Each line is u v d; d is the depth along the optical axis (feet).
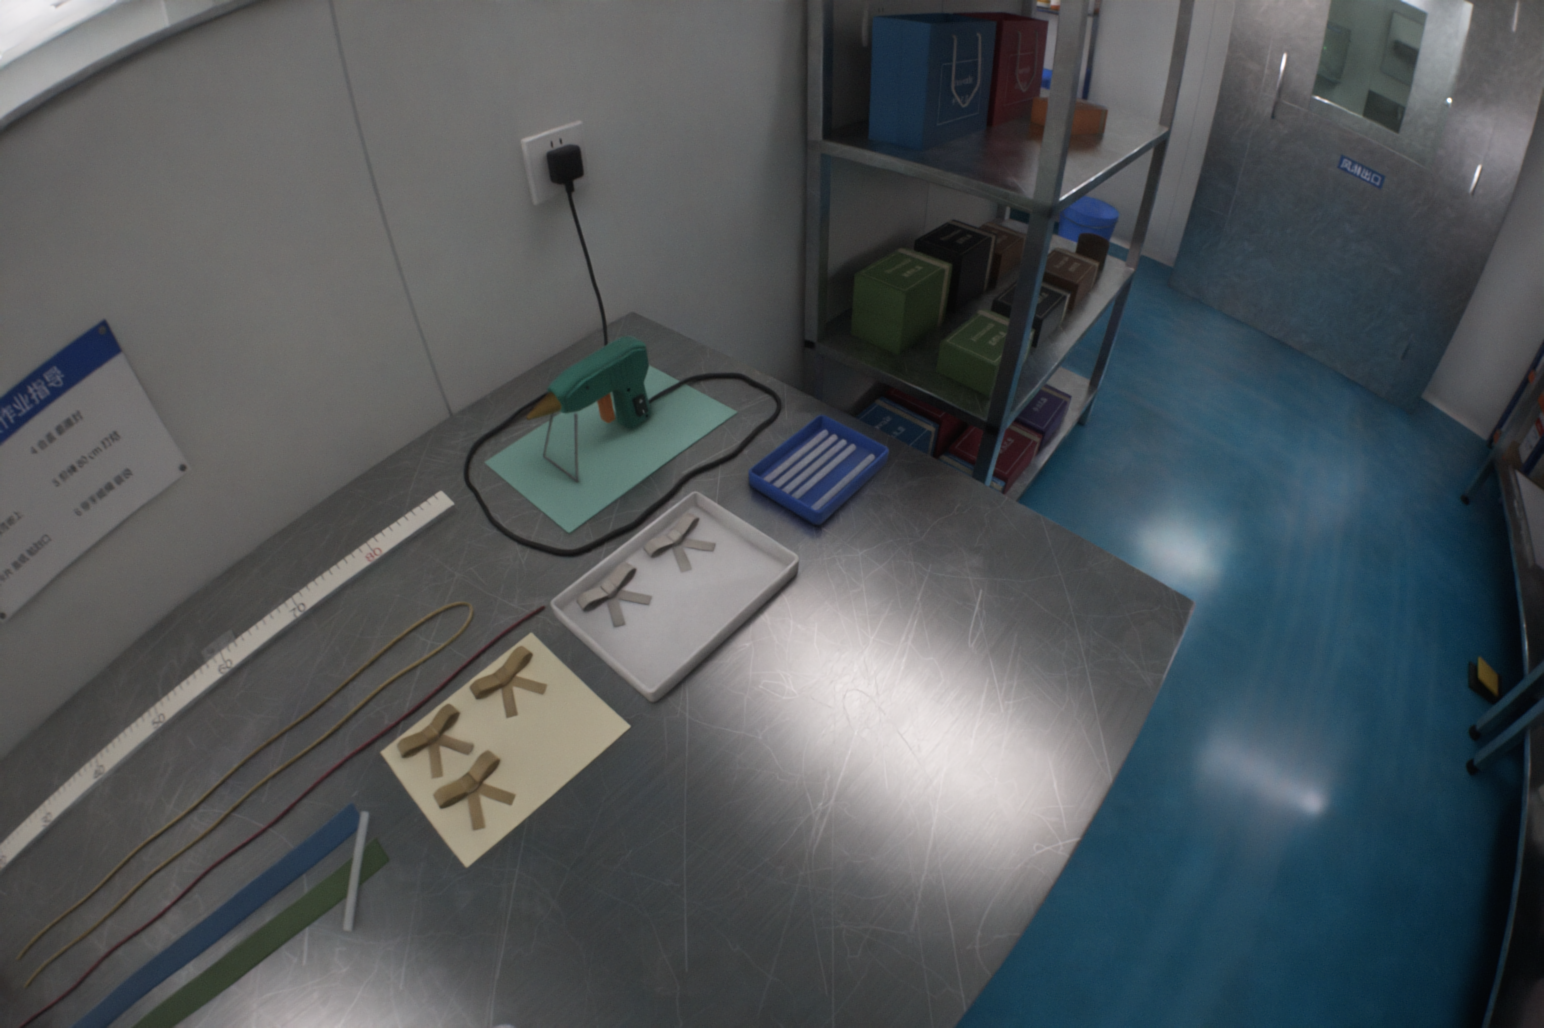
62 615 1.506
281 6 1.314
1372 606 4.497
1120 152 3.417
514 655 1.759
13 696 1.366
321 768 1.528
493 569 2.030
